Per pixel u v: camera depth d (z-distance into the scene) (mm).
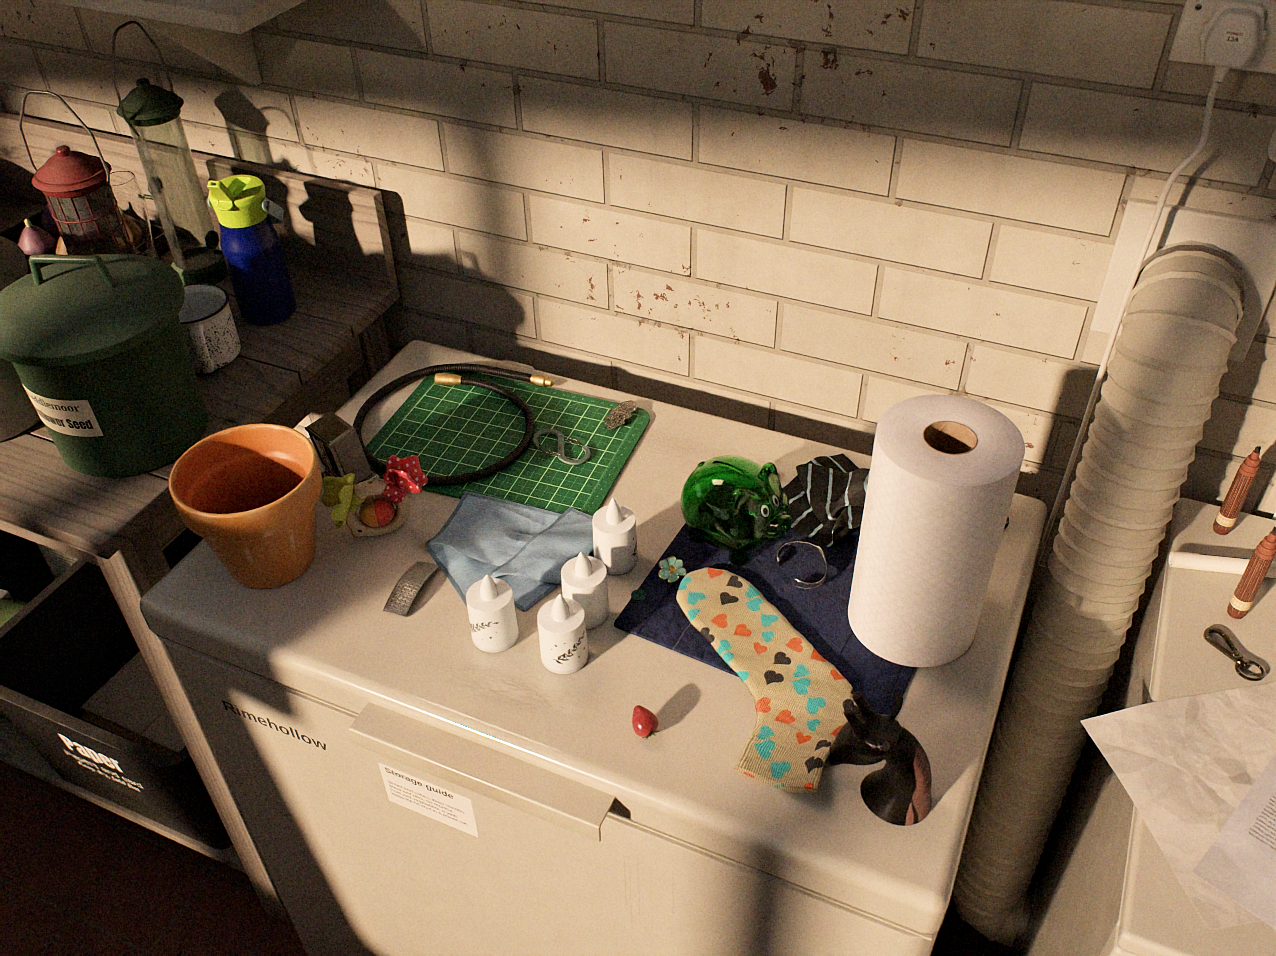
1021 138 1094
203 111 1526
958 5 1043
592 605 1086
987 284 1204
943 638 1033
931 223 1188
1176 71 1002
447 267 1517
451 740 1032
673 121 1240
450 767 1010
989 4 1032
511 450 1312
